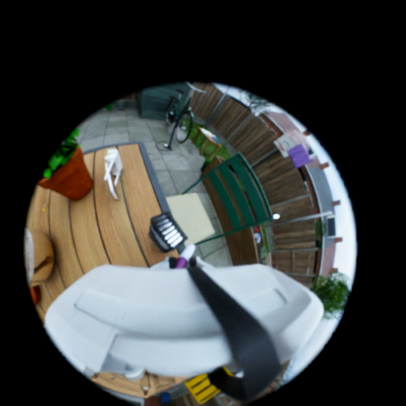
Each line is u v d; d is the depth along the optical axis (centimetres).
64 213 8.0
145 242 19.3
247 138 128.2
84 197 11.0
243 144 154.1
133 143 15.7
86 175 8.0
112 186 11.8
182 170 106.8
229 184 36.2
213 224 125.0
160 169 90.6
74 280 9.5
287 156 79.4
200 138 142.4
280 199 169.3
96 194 12.8
